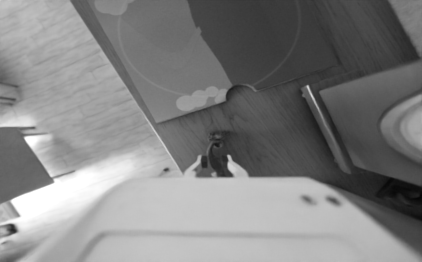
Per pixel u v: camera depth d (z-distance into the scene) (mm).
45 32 953
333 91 101
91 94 966
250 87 136
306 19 123
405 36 123
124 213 57
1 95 1018
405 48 124
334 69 130
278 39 126
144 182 79
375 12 123
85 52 944
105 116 972
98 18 136
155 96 139
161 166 973
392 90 71
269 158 141
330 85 114
